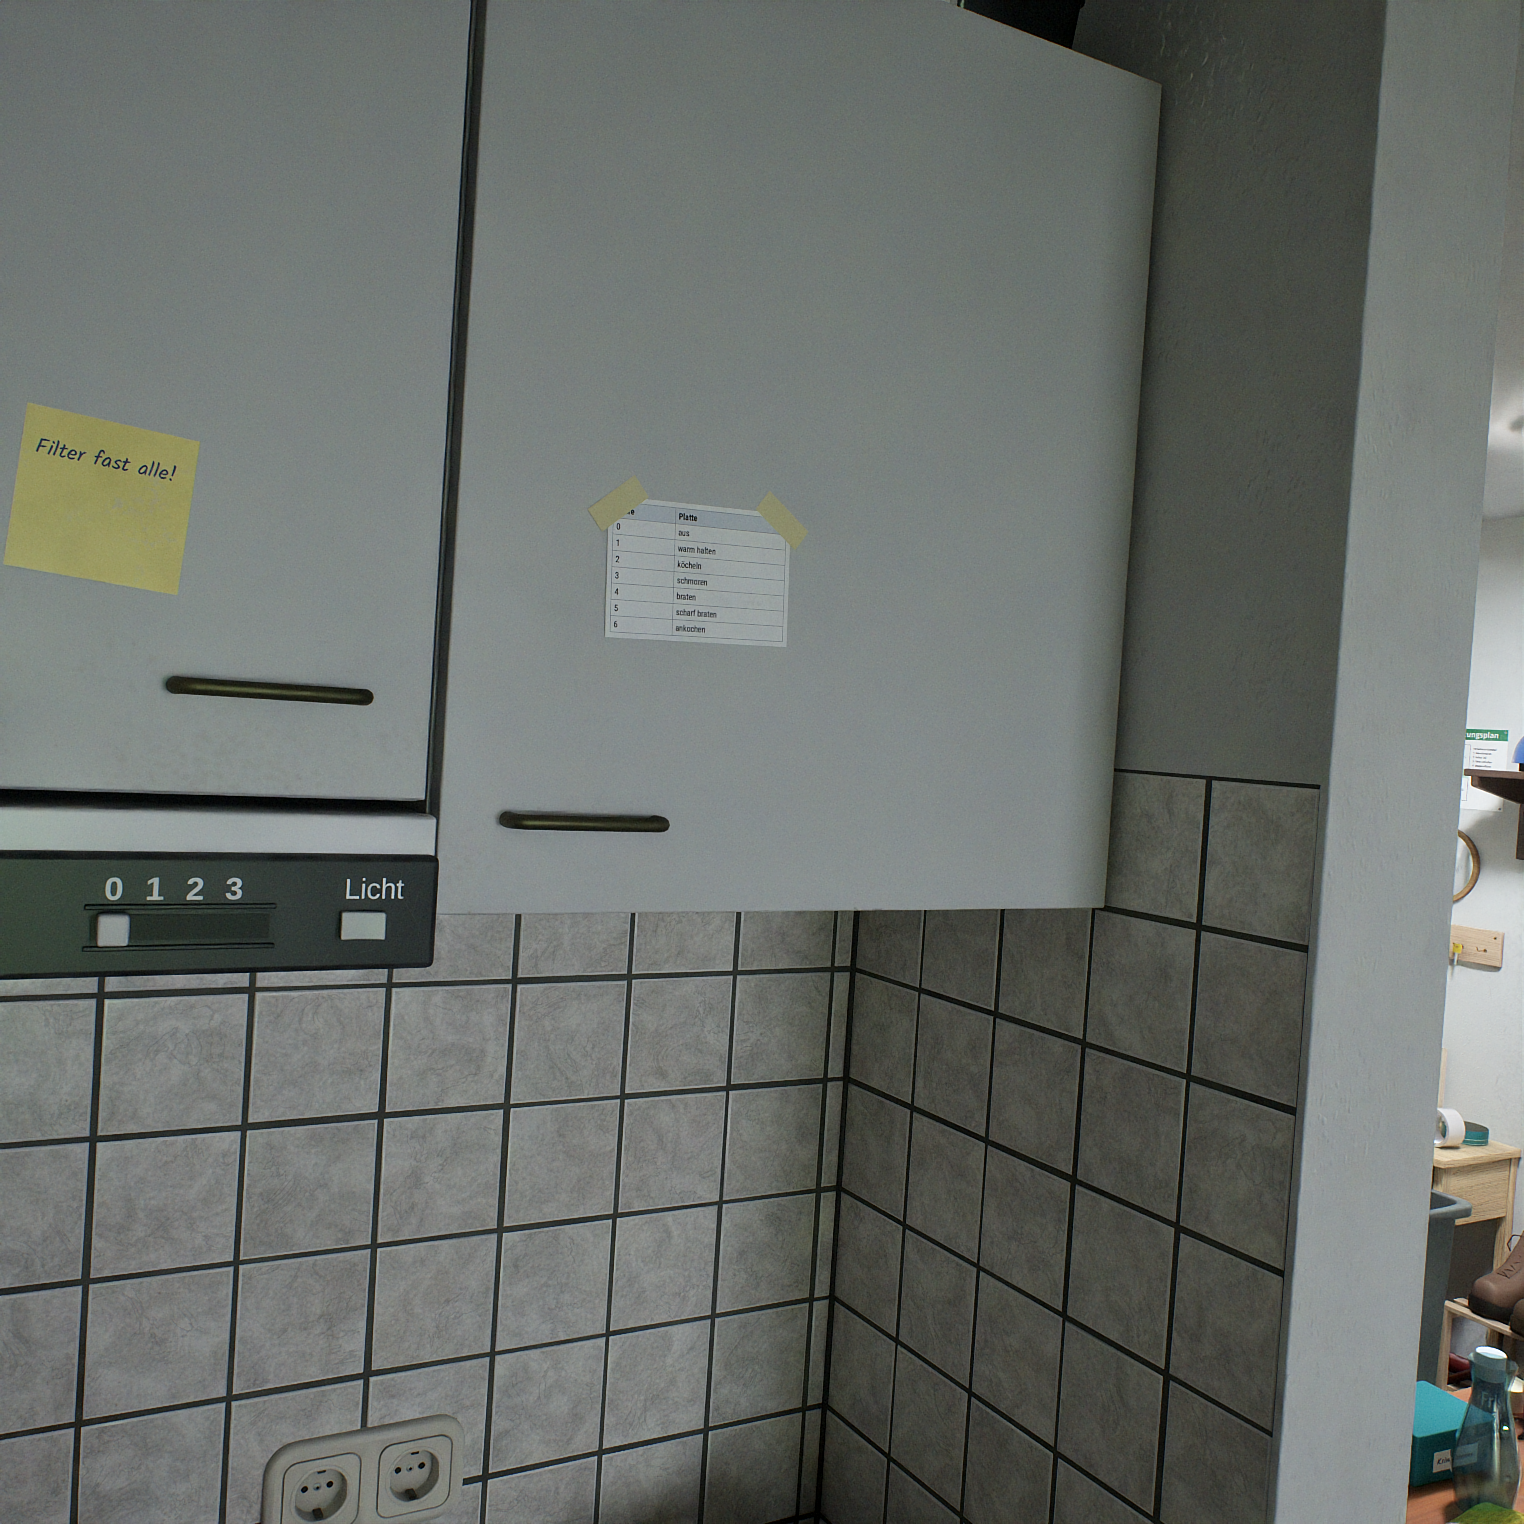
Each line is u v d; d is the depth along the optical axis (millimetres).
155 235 688
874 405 897
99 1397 1003
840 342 882
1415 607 892
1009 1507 1086
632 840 830
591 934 1169
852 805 905
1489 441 2853
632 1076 1195
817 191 868
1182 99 992
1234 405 940
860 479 894
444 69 753
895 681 916
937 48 906
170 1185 1019
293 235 720
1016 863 973
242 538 715
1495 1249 3607
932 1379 1174
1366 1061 893
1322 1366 887
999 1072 1117
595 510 807
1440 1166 3438
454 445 778
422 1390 1119
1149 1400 969
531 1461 1168
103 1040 992
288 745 732
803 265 866
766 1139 1263
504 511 782
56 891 658
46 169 664
